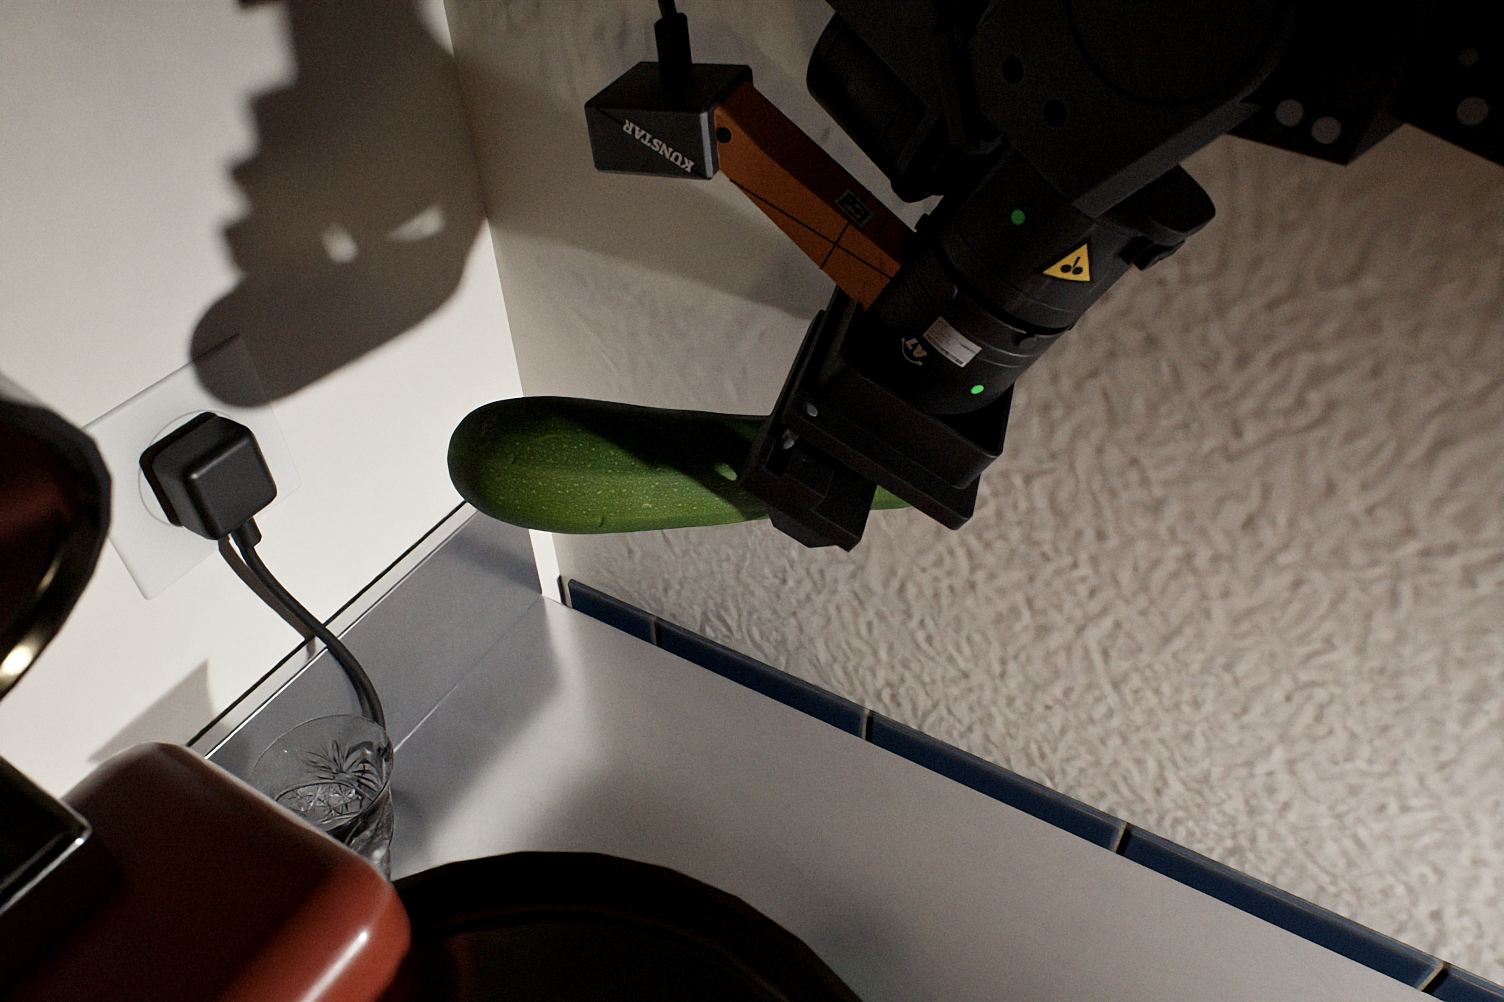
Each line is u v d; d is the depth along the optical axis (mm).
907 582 539
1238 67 218
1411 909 495
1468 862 461
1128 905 512
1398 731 439
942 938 502
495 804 562
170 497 416
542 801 563
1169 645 475
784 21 390
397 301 502
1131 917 508
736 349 502
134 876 211
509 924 259
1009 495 470
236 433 417
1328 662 436
